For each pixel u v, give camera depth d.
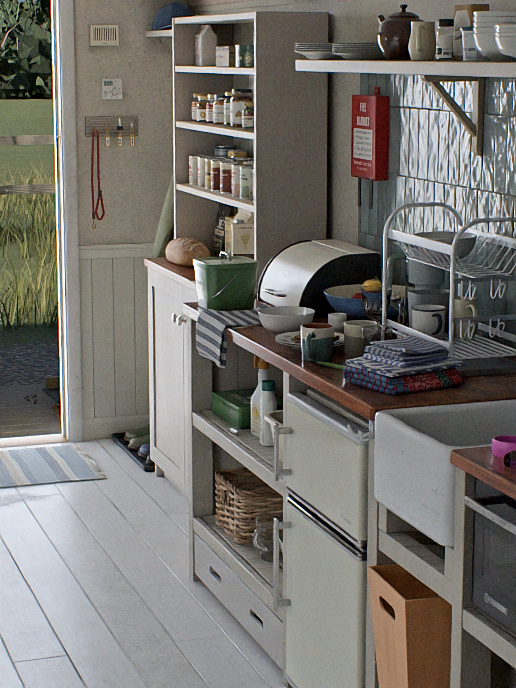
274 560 3.958
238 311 4.600
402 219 4.614
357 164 4.800
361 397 3.487
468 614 3.031
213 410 4.802
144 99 6.564
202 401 4.837
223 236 5.946
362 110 4.736
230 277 4.632
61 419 6.774
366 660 3.553
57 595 4.811
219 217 6.005
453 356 3.691
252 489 4.871
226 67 5.287
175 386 5.760
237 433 4.525
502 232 4.017
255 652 4.353
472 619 3.015
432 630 3.268
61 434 6.821
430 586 3.199
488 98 4.044
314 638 3.835
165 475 6.143
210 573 4.756
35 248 13.346
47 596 4.803
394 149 4.640
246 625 4.431
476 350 3.766
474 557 3.015
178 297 5.616
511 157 3.946
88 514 5.656
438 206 4.372
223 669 4.233
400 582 3.471
